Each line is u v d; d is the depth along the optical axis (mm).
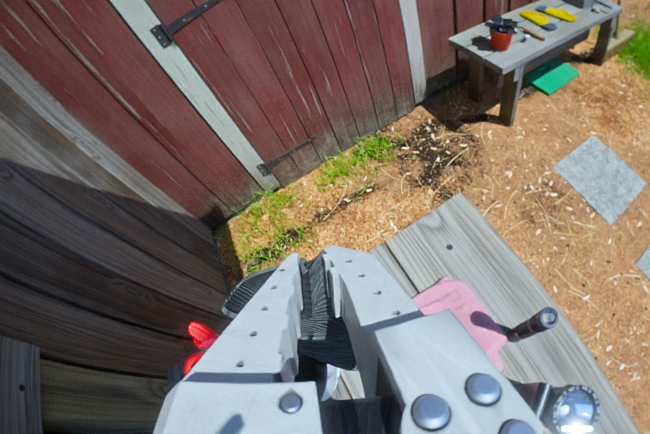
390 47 1269
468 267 352
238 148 1344
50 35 629
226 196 1527
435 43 1364
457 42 1191
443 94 1588
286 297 83
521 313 303
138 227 980
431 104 1644
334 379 317
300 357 271
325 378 243
